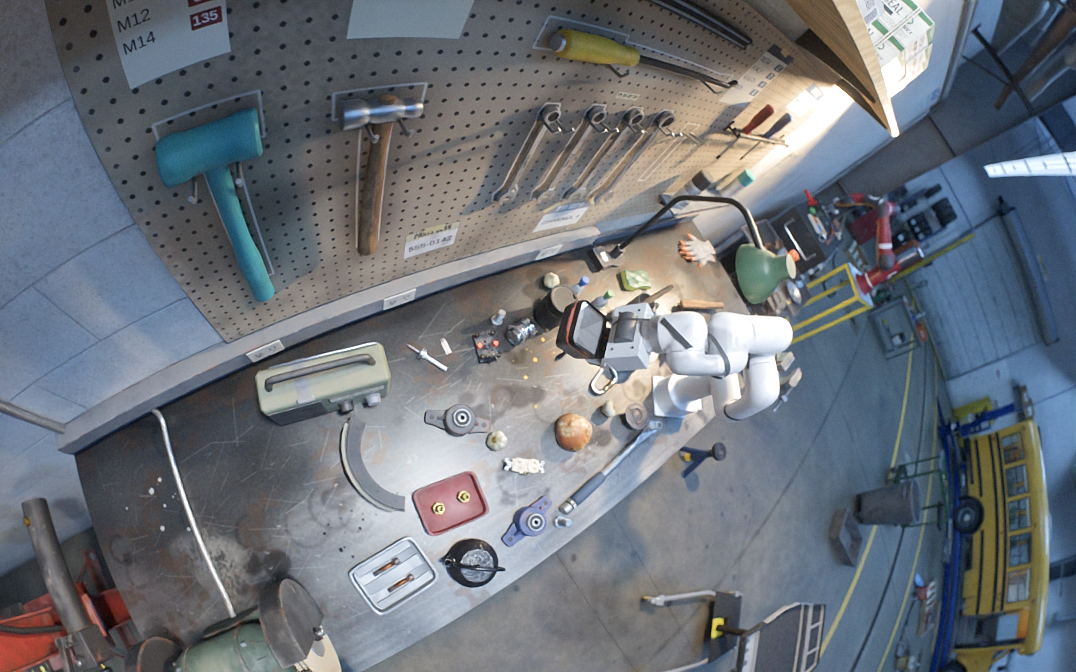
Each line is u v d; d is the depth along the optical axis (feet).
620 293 4.161
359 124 1.088
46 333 0.674
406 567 2.324
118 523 1.340
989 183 18.397
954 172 21.365
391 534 2.392
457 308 3.247
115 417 1.362
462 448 2.858
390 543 2.364
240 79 0.710
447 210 2.178
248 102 0.805
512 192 2.300
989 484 15.305
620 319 2.480
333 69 0.914
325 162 1.286
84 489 1.226
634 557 6.264
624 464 3.437
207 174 0.821
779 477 8.766
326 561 2.108
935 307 27.819
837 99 3.246
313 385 2.069
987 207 19.553
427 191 1.895
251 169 1.053
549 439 3.204
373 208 1.600
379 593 2.178
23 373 0.601
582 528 3.040
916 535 13.301
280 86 0.839
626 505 6.574
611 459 3.396
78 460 1.258
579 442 3.126
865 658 8.456
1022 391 19.451
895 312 21.871
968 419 17.998
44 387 0.790
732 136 3.088
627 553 6.237
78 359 0.960
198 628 1.411
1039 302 16.078
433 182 1.851
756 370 2.504
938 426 21.030
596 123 1.971
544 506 2.921
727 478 7.895
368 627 2.048
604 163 2.592
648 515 6.695
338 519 2.261
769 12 1.515
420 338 3.009
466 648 4.538
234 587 1.700
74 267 0.673
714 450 6.642
